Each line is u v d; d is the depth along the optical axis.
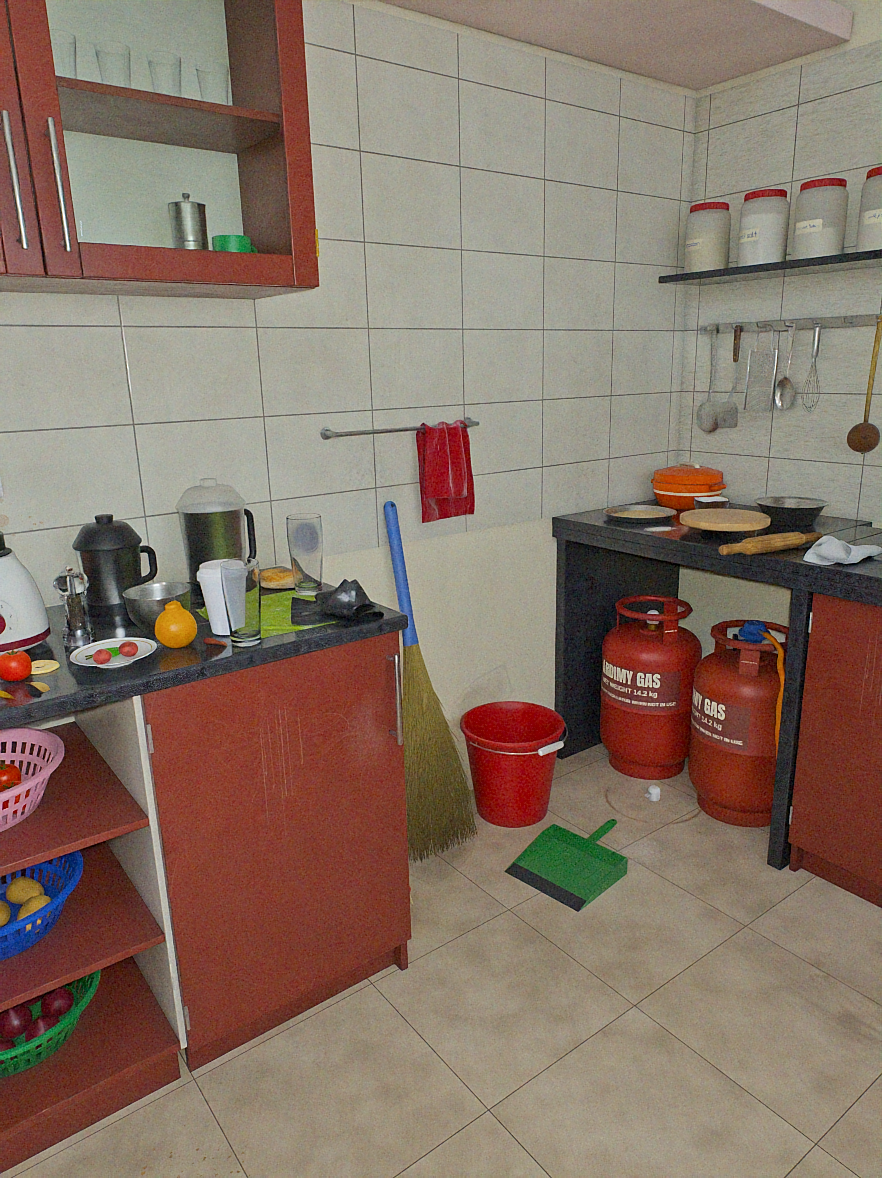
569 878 2.124
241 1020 1.554
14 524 1.635
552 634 2.670
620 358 2.590
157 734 1.336
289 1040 1.637
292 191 1.527
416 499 2.220
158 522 1.808
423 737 2.196
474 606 2.438
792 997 1.717
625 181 2.450
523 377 2.363
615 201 2.441
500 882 2.120
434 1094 1.508
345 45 1.847
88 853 1.693
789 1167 1.357
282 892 1.551
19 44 1.229
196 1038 1.501
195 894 1.439
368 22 1.868
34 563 1.672
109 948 1.412
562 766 2.721
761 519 2.198
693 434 2.792
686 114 2.548
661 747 2.553
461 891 2.088
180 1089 1.532
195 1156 1.400
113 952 1.402
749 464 2.642
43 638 1.412
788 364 2.451
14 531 1.637
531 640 2.616
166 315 1.730
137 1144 1.425
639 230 2.527
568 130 2.280
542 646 2.652
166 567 1.840
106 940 1.432
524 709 2.523
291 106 1.494
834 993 1.725
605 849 2.178
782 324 2.456
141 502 1.777
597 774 2.663
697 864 2.176
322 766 1.549
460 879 2.137
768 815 2.337
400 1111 1.476
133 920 1.482
